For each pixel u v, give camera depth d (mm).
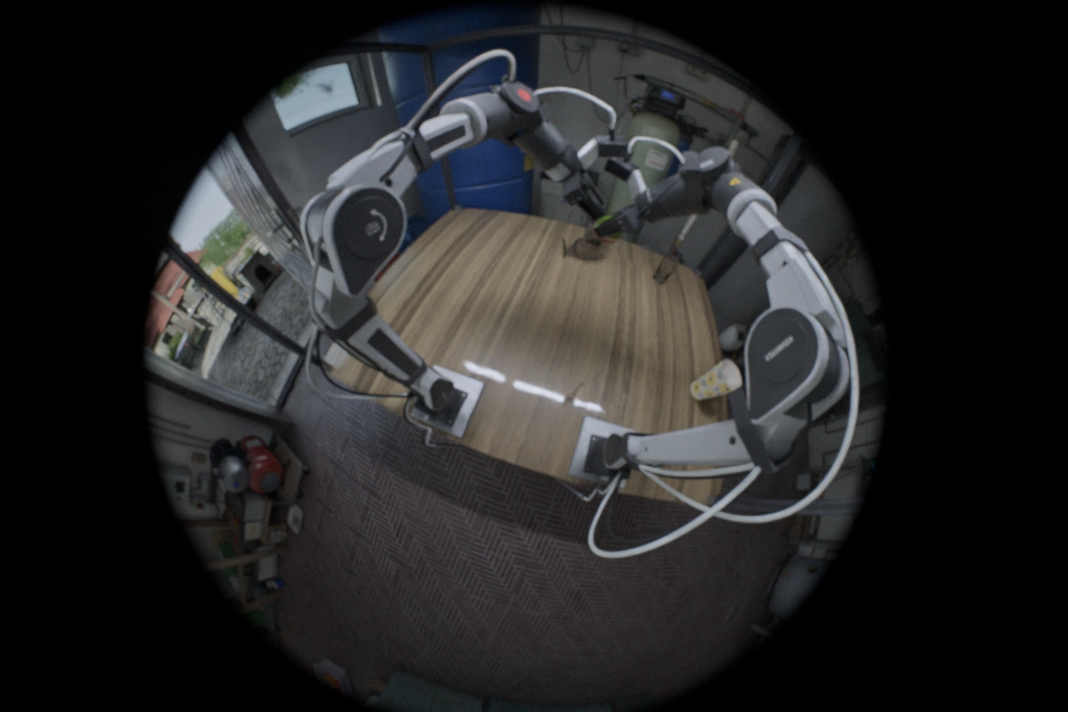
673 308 606
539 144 169
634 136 579
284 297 1709
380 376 499
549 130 153
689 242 1388
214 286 125
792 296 60
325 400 1182
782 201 308
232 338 1487
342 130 567
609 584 750
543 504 980
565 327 560
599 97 625
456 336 547
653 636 494
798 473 804
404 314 580
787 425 68
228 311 1820
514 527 928
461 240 731
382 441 1095
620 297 612
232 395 597
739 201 88
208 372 1234
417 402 375
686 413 459
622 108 646
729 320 1029
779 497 772
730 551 695
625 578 757
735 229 114
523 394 485
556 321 567
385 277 656
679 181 152
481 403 475
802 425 68
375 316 167
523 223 784
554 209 1211
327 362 513
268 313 1613
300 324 1485
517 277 636
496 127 129
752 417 83
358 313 146
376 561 776
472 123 112
